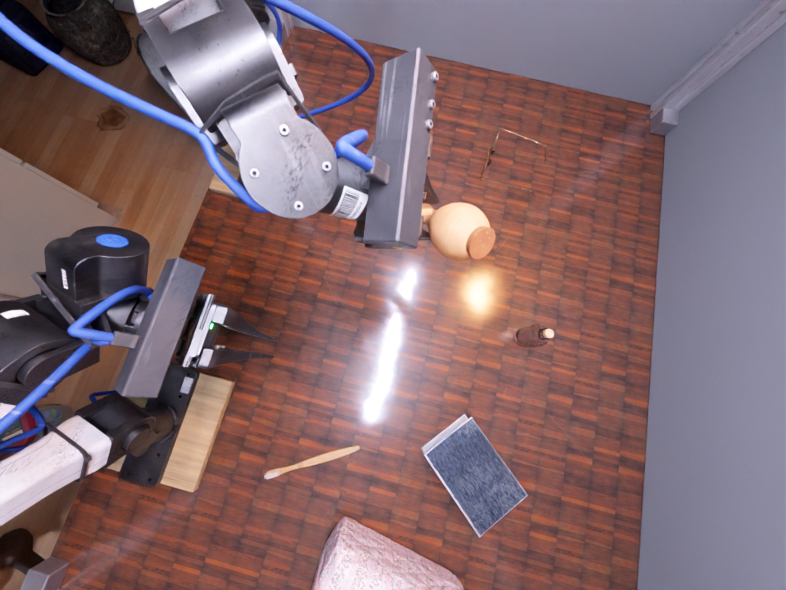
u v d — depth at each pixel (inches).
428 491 21.72
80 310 10.84
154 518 21.06
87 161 58.15
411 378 23.39
